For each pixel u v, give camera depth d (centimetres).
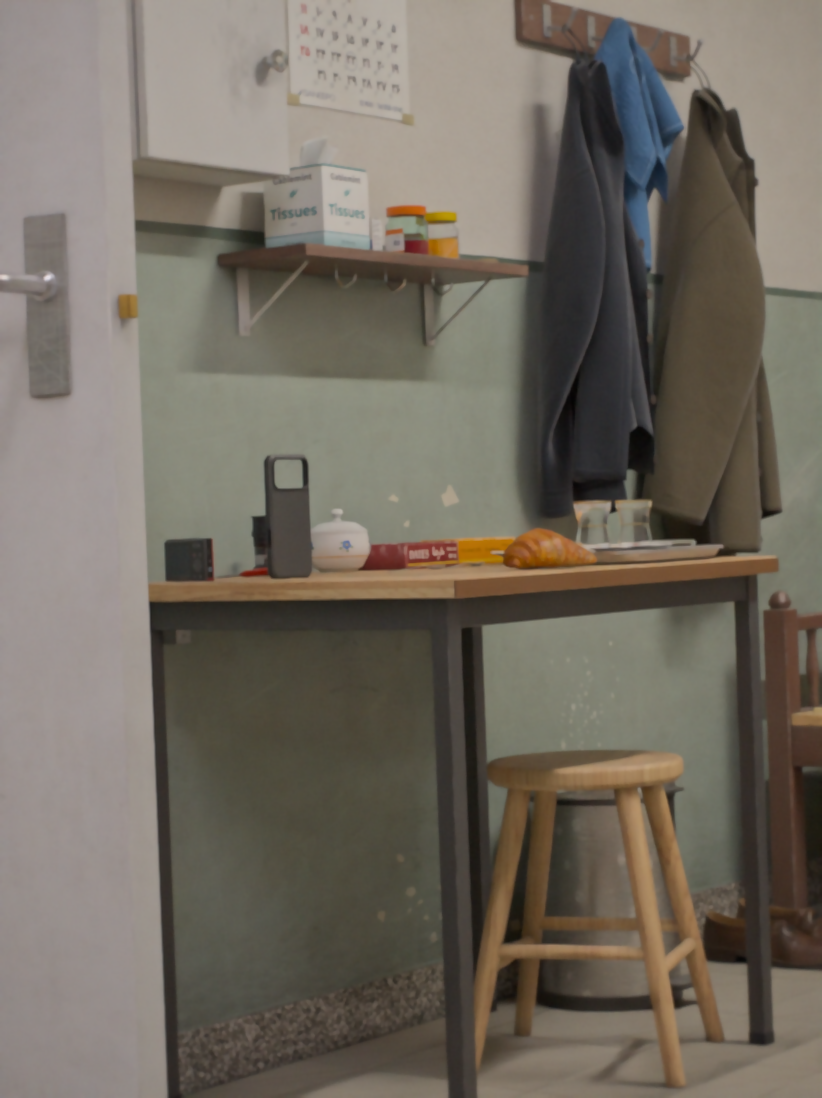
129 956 202.8
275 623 329.4
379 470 394.1
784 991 413.9
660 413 450.2
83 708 204.4
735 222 452.9
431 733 403.3
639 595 347.7
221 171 349.7
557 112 436.6
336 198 364.1
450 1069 313.2
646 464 430.0
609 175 423.7
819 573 509.1
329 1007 379.3
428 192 406.0
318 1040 377.0
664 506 447.5
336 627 323.0
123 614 202.6
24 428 206.7
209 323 362.9
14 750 208.2
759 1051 368.8
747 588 371.5
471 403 414.2
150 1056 204.2
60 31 203.7
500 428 420.6
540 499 424.4
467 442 413.0
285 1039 371.0
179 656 356.2
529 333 428.1
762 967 372.0
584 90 423.4
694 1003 406.6
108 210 202.3
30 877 207.7
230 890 363.8
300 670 377.5
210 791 360.8
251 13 351.9
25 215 206.0
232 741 364.9
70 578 204.7
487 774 366.2
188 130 340.9
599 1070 360.0
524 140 428.3
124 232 204.1
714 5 480.7
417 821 399.8
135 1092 202.9
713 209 453.0
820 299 512.1
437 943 403.3
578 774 352.5
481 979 357.6
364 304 392.0
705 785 471.3
